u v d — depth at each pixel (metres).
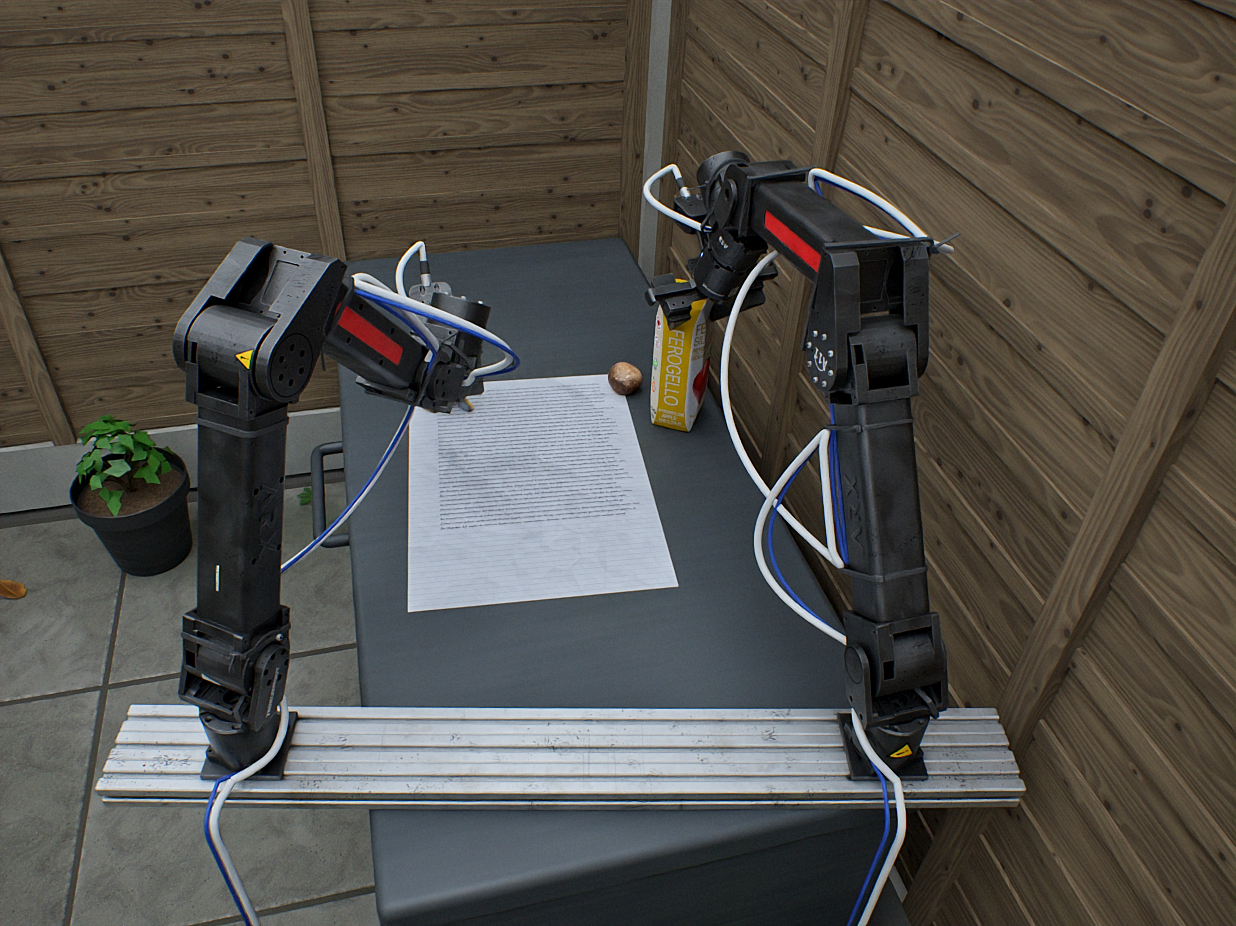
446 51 1.611
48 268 1.659
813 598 1.079
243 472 0.724
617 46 1.680
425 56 1.607
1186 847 0.756
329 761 0.861
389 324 0.854
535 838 0.845
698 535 1.150
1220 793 0.714
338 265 0.731
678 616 1.050
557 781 0.856
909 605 0.813
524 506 1.175
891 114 1.027
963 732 0.912
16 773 1.481
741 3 1.379
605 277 1.622
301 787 0.839
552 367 1.409
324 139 1.633
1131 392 0.750
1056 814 0.918
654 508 1.182
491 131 1.718
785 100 1.283
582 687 0.972
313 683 1.641
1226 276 0.629
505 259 1.656
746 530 1.160
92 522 1.683
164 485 1.781
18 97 1.482
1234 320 0.634
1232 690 0.686
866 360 0.783
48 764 1.496
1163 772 0.764
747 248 1.014
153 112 1.550
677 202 1.117
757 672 0.996
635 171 1.820
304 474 2.071
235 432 0.713
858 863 0.990
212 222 1.685
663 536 1.145
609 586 1.079
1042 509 0.879
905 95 1.005
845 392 0.801
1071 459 0.829
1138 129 0.701
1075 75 0.756
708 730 0.903
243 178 1.655
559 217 1.855
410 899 0.798
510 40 1.627
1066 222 0.797
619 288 1.595
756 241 1.029
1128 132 0.711
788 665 1.004
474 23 1.593
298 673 1.656
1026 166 0.836
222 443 0.722
